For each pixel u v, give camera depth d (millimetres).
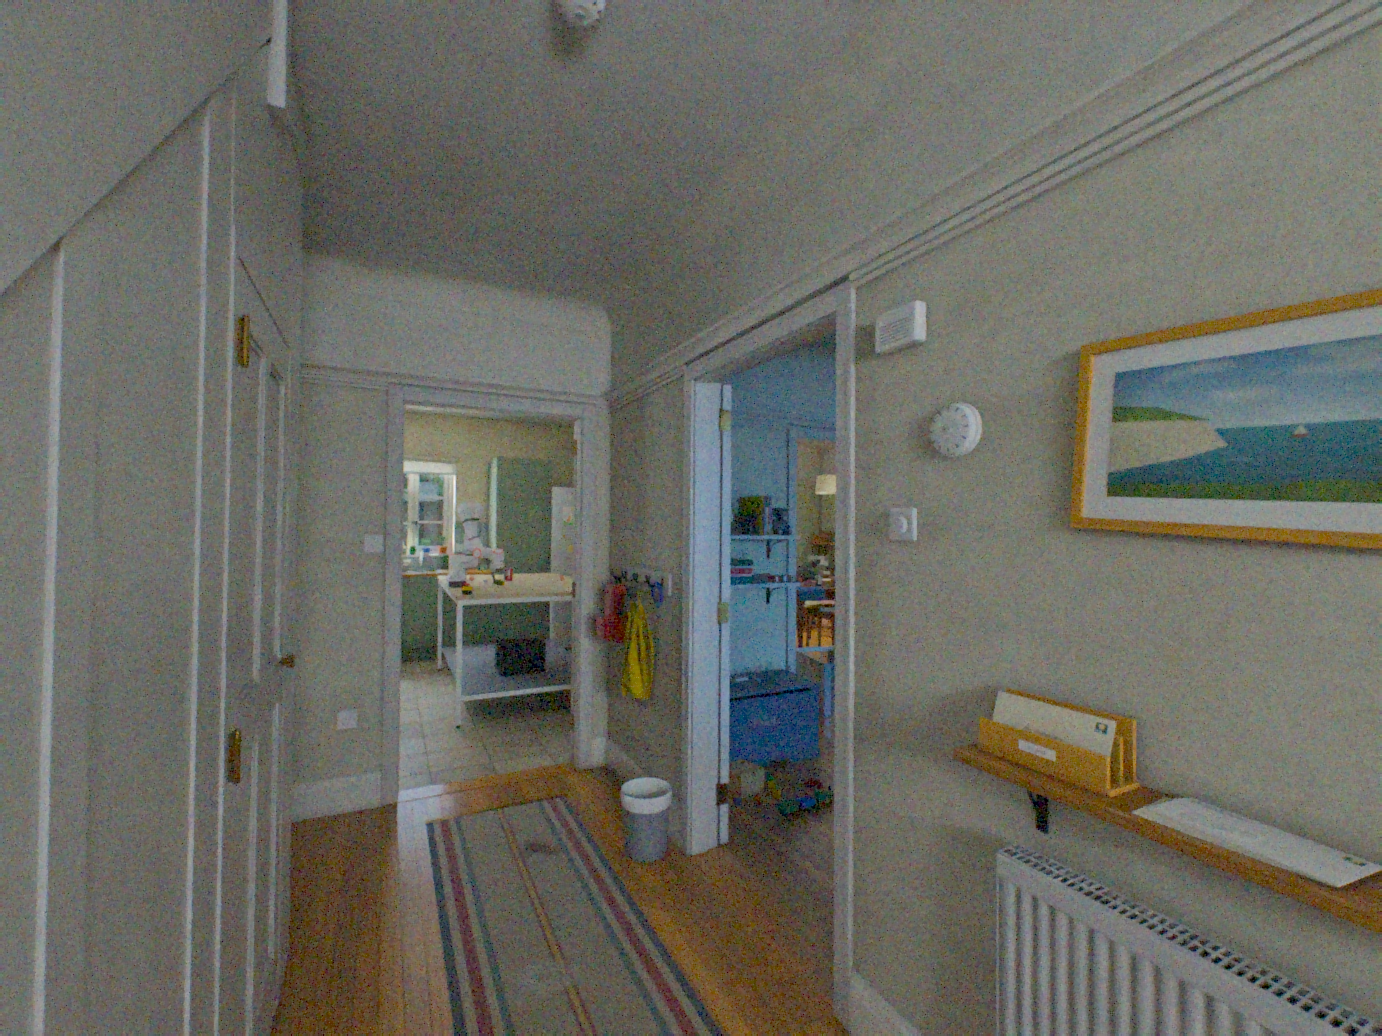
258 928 1457
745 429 4007
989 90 1341
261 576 1422
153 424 760
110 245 635
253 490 1380
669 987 1827
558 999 1777
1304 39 861
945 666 1423
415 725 4227
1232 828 881
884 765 1591
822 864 2514
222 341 1070
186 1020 923
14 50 451
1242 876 810
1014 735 1148
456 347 3203
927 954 1458
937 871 1435
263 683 1465
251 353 1337
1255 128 927
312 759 2890
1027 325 1253
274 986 1693
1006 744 1162
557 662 5215
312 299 2912
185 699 902
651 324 3049
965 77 1398
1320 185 861
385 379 3017
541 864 2488
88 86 562
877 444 1632
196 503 936
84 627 580
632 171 2161
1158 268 1041
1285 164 895
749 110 1842
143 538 735
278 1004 1753
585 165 2128
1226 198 958
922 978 1470
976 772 1345
